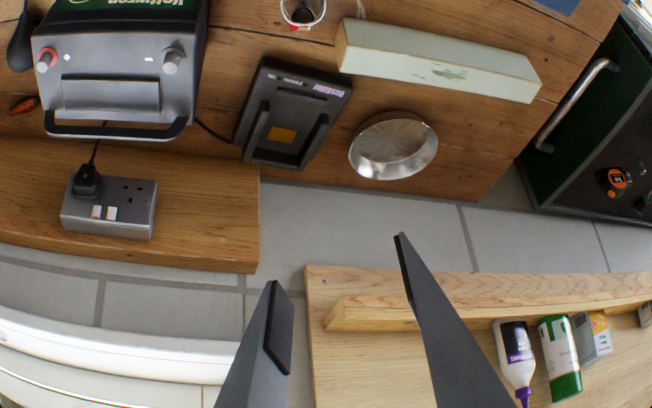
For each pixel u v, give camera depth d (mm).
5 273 589
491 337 770
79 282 636
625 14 758
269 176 854
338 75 669
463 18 603
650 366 827
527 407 644
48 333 532
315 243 812
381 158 820
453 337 97
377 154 810
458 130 792
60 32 388
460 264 877
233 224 728
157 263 683
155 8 437
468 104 742
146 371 666
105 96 460
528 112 764
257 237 727
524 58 650
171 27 420
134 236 650
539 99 739
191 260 682
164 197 718
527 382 664
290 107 680
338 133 778
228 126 741
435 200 961
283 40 616
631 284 974
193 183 751
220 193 755
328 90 659
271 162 735
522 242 964
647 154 858
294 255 785
